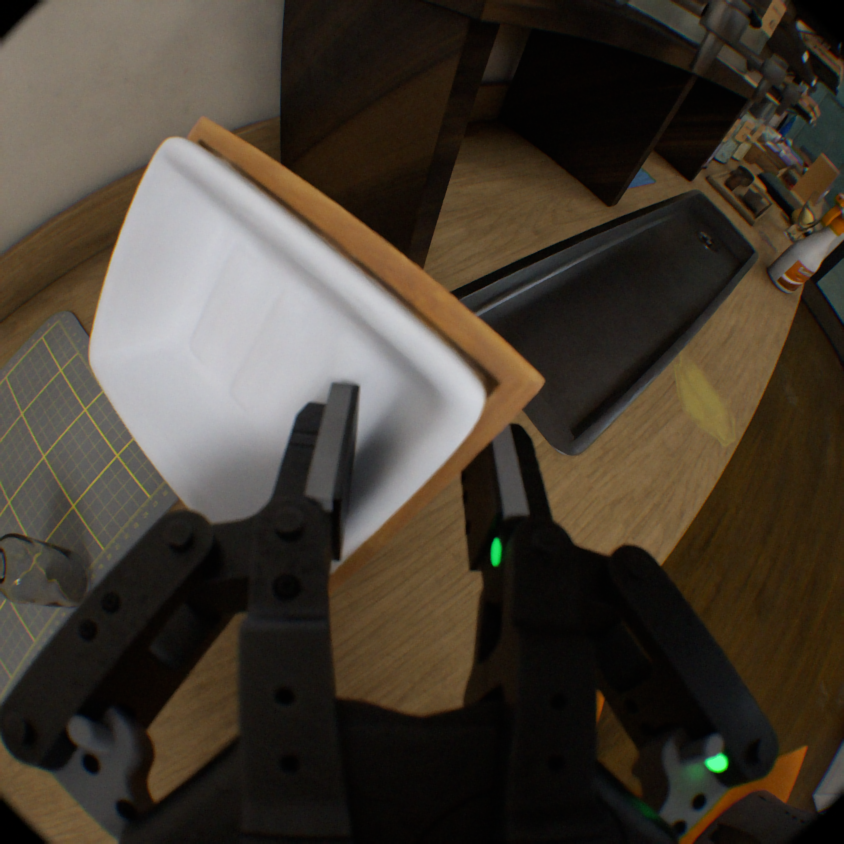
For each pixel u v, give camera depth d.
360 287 0.076
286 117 0.305
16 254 0.220
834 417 1.868
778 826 0.150
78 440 0.233
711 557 1.289
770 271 0.508
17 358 0.240
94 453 0.232
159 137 0.261
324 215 0.088
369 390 0.111
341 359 0.110
